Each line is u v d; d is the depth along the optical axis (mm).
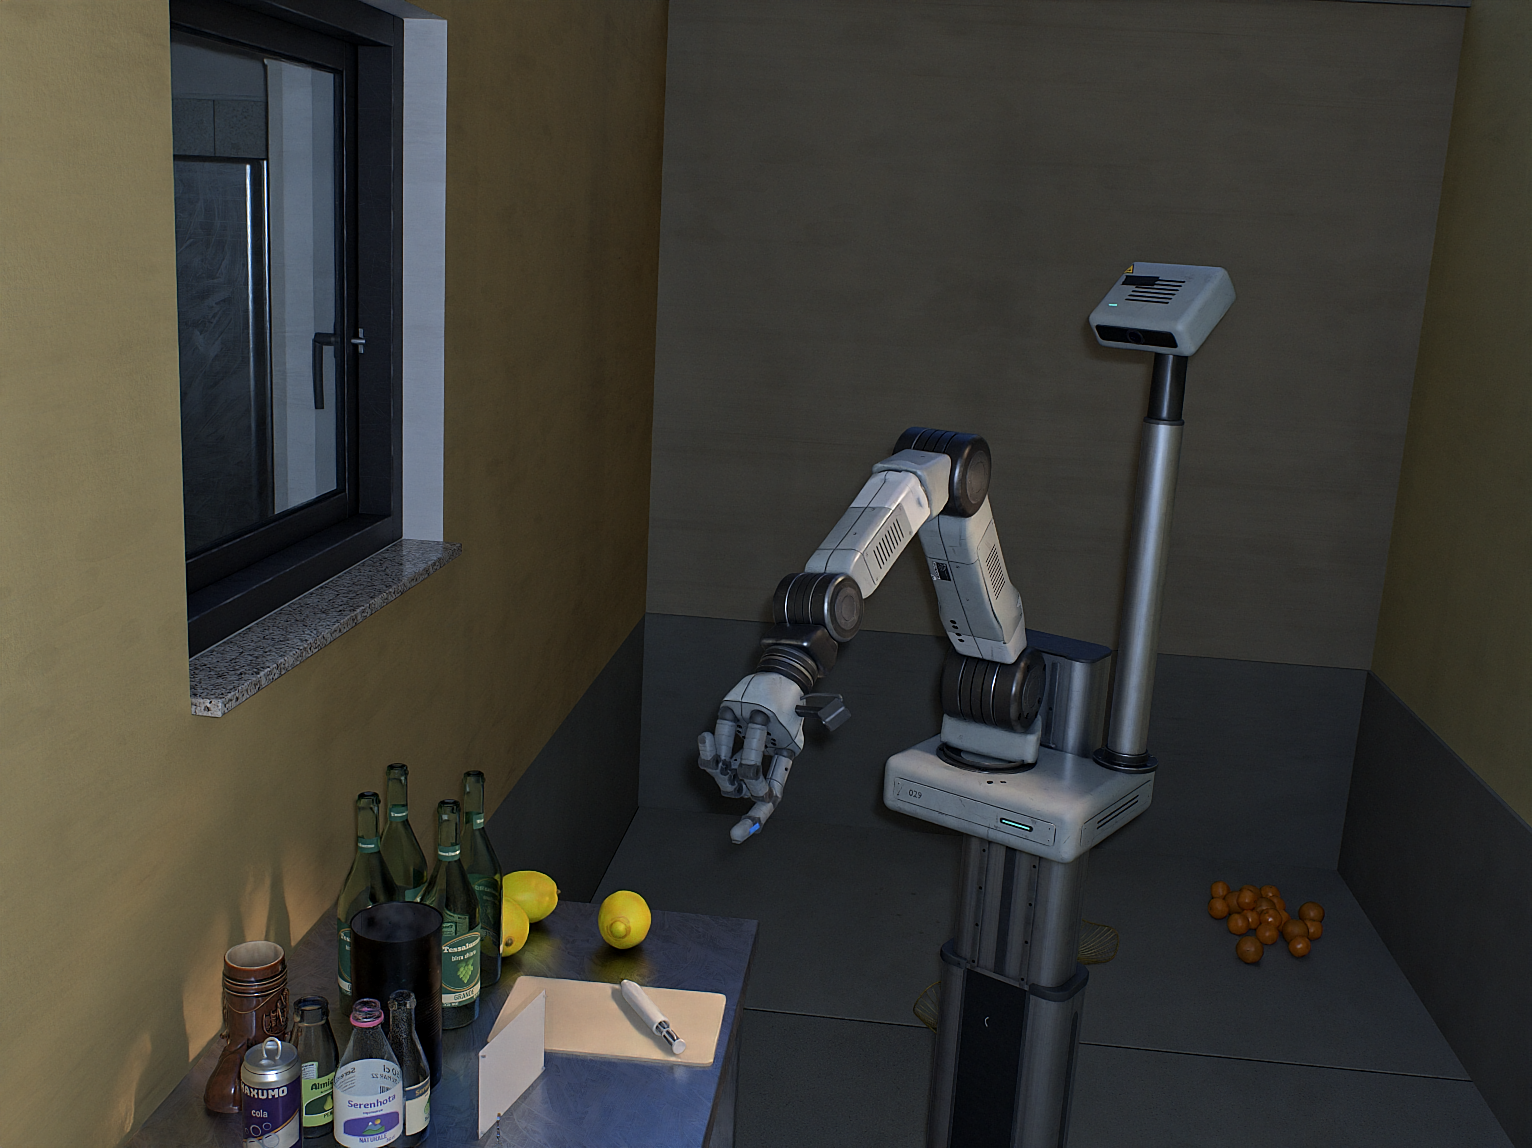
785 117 4253
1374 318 4195
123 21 1418
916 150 4233
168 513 1584
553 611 3391
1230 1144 3103
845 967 3777
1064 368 4320
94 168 1390
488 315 2704
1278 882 4431
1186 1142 3103
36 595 1351
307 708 2005
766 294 4368
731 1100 2145
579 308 3416
